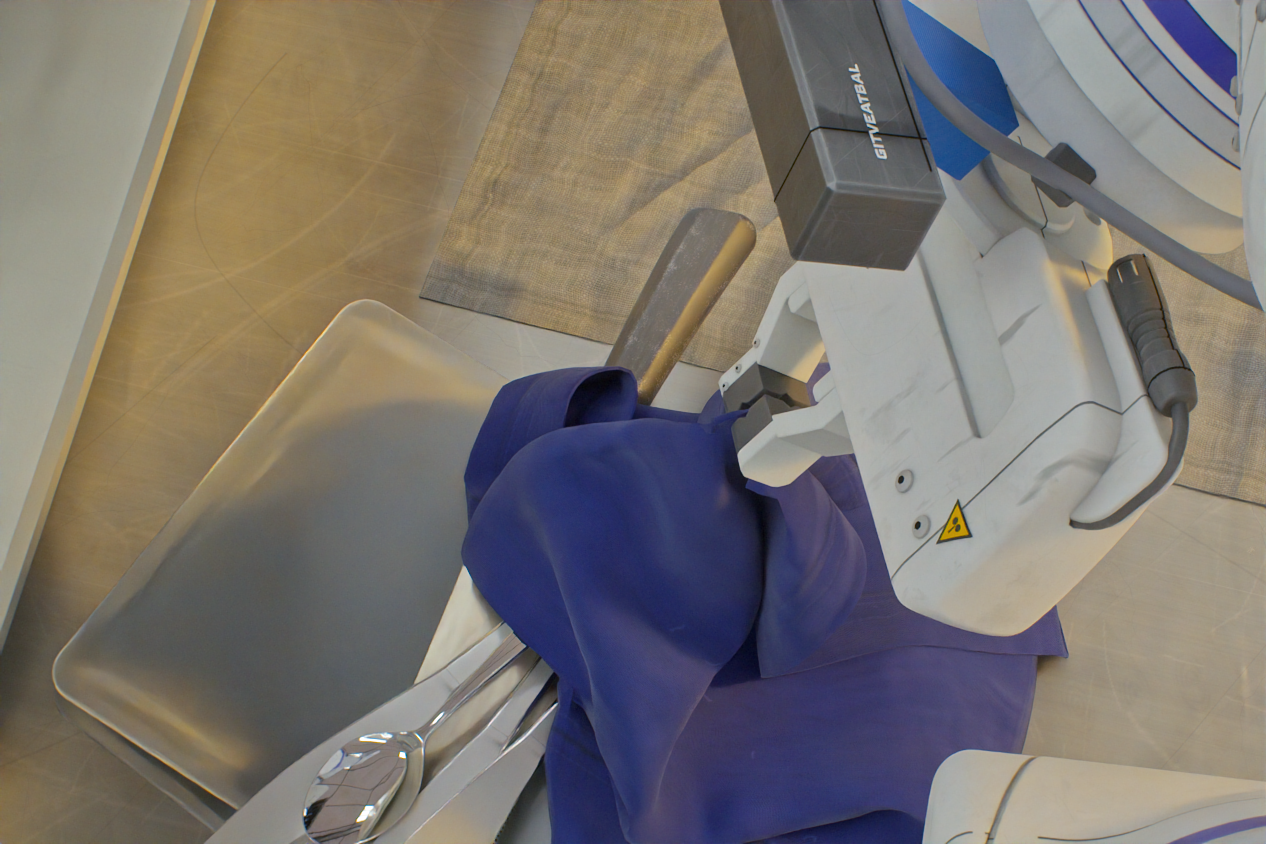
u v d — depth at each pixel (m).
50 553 1.037
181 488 1.047
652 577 0.939
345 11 1.128
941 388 0.807
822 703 0.966
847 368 0.836
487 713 0.971
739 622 0.948
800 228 0.736
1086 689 1.019
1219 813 0.674
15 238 0.876
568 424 0.991
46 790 1.002
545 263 1.084
